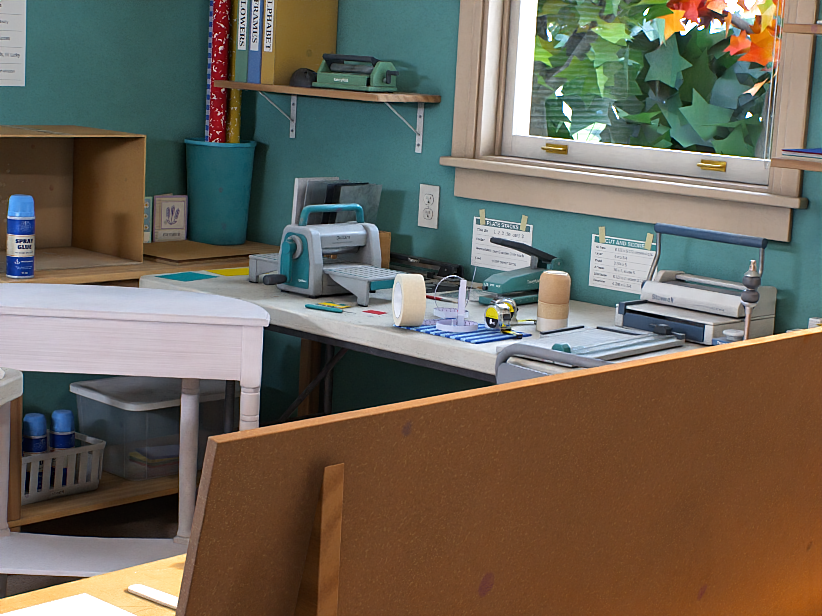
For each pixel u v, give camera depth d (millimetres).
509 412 1142
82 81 4614
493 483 1159
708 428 1361
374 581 1098
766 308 3712
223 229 4810
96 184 4476
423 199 4491
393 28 4521
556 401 1180
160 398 4503
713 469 1394
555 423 1190
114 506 4724
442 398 1086
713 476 1398
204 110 4953
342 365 4764
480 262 4377
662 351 3506
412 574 1128
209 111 4836
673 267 3968
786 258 3759
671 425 1314
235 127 4832
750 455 1435
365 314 3764
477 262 4384
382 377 4659
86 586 1669
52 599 1626
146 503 4771
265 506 990
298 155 4816
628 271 4057
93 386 4605
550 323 3652
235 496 967
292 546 1022
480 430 1124
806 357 1445
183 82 4878
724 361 1339
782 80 3729
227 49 4763
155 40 4779
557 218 4193
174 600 1631
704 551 1437
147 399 4482
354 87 4353
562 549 1261
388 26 4533
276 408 4971
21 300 3572
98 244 4491
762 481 1470
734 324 3632
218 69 4760
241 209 4831
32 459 4186
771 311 3728
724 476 1413
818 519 1589
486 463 1144
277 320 3796
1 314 3501
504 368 3280
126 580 1694
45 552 3734
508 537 1199
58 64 4547
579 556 1283
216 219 4799
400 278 3576
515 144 4361
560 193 4161
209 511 956
